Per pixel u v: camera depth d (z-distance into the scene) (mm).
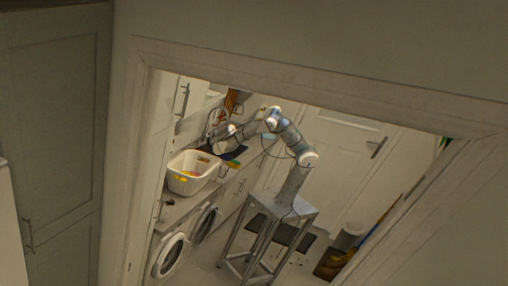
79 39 979
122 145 1286
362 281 970
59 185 1249
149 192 1933
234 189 3262
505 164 668
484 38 612
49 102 1014
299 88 823
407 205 838
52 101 1021
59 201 1298
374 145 3092
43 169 1142
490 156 675
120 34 1068
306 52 789
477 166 695
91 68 1072
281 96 869
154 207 2085
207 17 884
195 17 902
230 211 3626
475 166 698
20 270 1138
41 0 942
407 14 657
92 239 1635
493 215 728
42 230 1299
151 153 1714
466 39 626
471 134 681
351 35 724
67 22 911
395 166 2999
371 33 703
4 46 814
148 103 1162
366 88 743
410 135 2826
